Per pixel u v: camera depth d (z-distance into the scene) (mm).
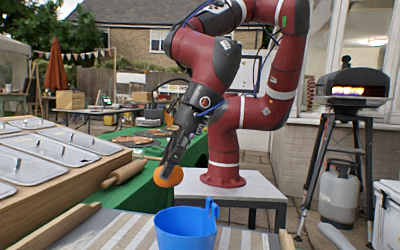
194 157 2222
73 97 4277
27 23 13595
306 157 3235
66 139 1208
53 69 8085
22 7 14462
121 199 983
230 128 1150
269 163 4866
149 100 6313
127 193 1042
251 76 1198
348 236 2465
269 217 2701
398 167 3069
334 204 2553
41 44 13945
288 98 1039
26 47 9454
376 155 3097
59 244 675
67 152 1069
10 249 573
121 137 2104
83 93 4511
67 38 14311
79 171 938
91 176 999
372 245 2255
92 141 1223
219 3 803
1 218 662
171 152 619
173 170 637
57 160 961
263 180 1328
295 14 864
